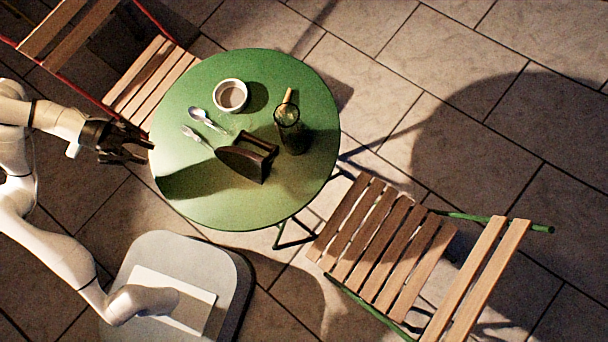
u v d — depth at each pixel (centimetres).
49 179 200.1
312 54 202.9
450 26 197.5
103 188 194.9
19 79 220.4
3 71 223.0
